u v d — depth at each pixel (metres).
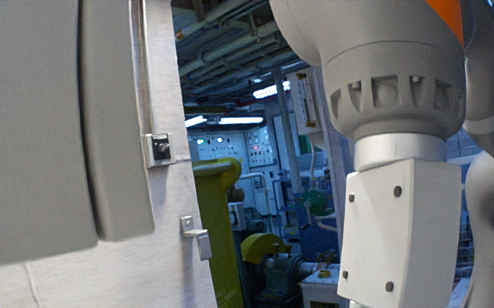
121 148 0.096
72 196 0.083
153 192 0.902
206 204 2.126
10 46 0.072
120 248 0.807
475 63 0.470
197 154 2.788
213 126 7.349
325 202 1.882
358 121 0.189
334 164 1.679
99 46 0.094
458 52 0.164
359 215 0.204
